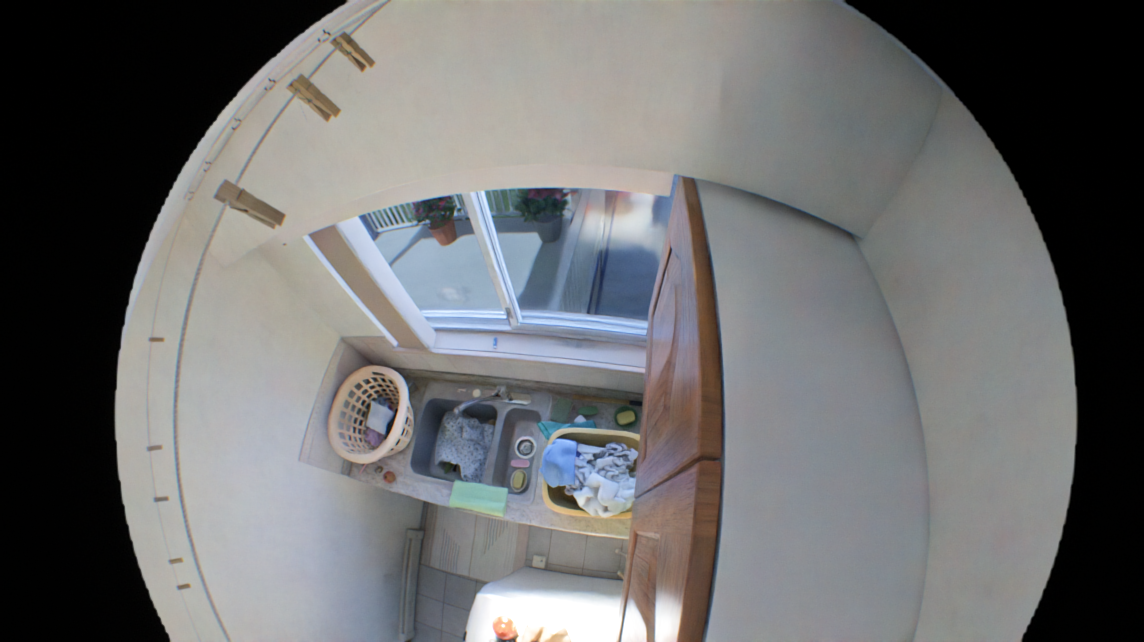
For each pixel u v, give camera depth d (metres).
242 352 0.577
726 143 0.266
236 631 0.337
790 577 0.189
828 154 0.220
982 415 0.131
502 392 1.338
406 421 1.313
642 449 0.575
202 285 0.297
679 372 0.325
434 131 0.265
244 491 0.607
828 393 0.241
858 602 0.174
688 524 0.219
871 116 0.128
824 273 0.298
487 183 0.445
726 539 0.201
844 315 0.276
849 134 0.174
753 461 0.220
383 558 1.586
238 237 0.306
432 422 1.504
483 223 0.708
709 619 0.182
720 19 0.096
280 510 0.803
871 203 0.253
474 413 1.563
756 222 0.324
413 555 1.869
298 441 0.939
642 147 0.299
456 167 0.333
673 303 0.402
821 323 0.269
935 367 0.208
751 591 0.187
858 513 0.202
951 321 0.172
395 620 1.613
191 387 0.338
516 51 0.165
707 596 0.188
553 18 0.122
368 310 0.913
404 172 0.325
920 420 0.232
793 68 0.126
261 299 0.617
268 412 0.752
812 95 0.150
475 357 1.208
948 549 0.149
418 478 1.301
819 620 0.173
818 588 0.183
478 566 1.991
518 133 0.287
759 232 0.316
